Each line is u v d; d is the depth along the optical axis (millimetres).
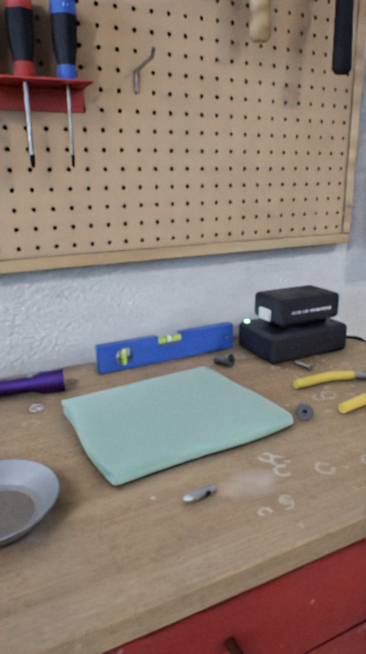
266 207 785
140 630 311
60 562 346
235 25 679
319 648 442
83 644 293
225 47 682
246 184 757
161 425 508
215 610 362
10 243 624
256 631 392
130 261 701
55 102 601
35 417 561
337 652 458
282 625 406
